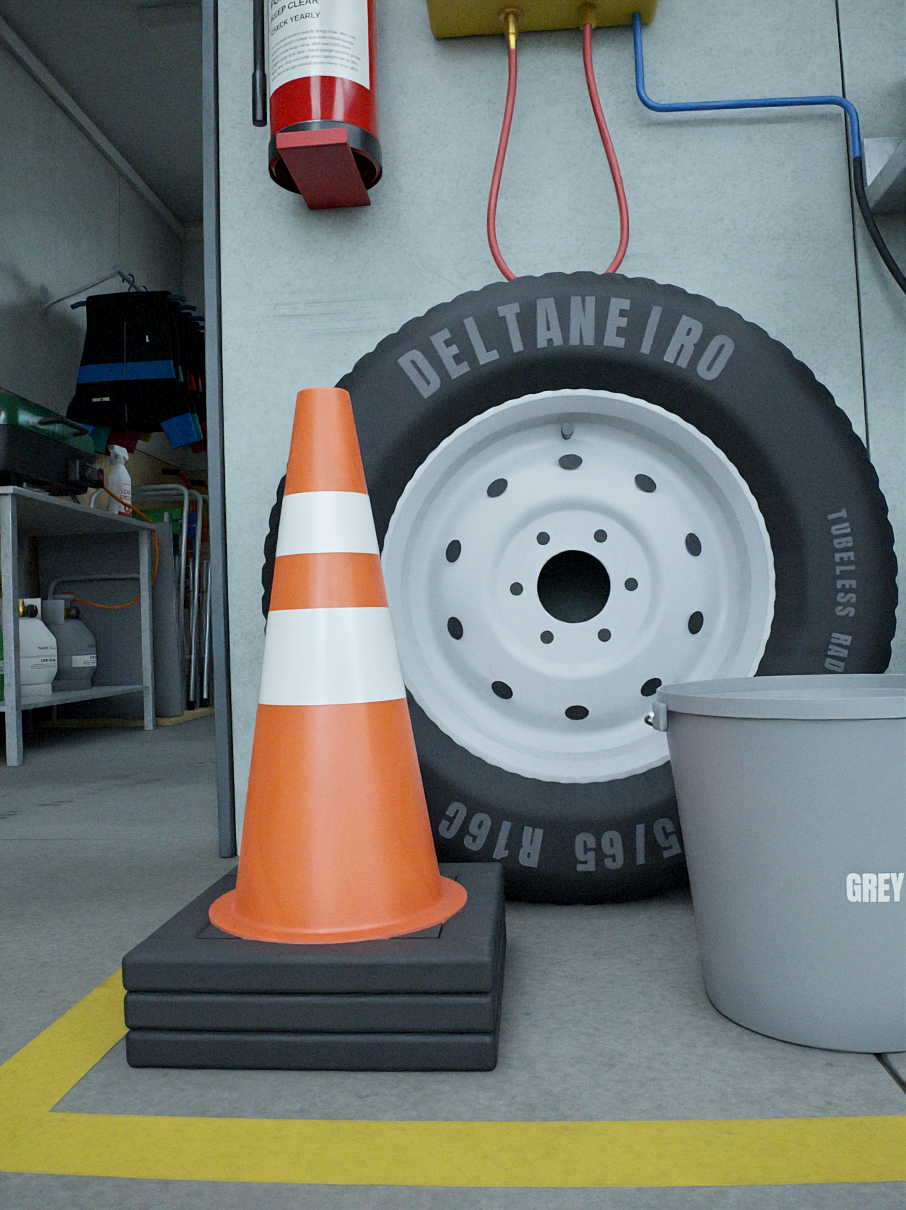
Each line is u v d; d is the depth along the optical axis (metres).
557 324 1.021
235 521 1.335
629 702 1.065
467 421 1.047
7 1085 0.639
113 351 3.617
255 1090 0.630
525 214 1.312
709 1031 0.699
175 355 3.672
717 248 1.291
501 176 1.315
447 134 1.322
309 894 0.708
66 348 3.751
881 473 1.269
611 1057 0.663
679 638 1.059
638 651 1.056
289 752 0.731
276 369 1.335
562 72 1.311
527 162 1.313
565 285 1.028
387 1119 0.587
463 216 1.318
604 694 1.063
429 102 1.325
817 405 1.002
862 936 0.637
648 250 1.298
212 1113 0.599
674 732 0.738
